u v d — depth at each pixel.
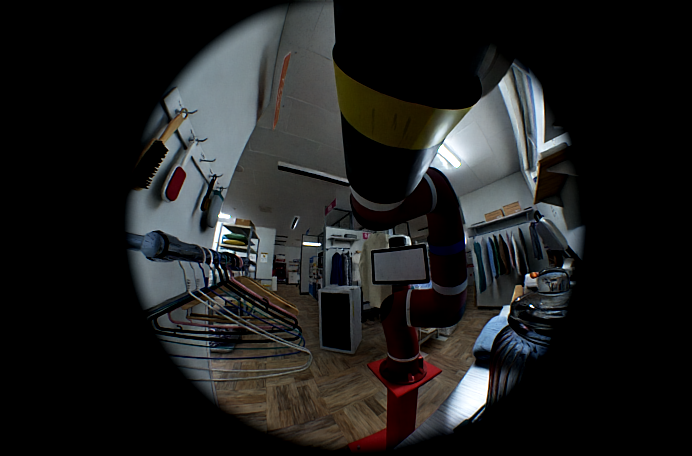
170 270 0.266
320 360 1.268
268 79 0.749
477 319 1.773
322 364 1.195
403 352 0.425
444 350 1.232
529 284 0.568
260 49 0.432
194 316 0.288
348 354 1.416
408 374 0.383
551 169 0.406
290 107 1.128
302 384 0.857
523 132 0.968
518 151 1.397
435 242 0.325
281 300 0.451
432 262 0.348
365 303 3.030
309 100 1.088
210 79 0.253
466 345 1.198
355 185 0.151
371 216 0.218
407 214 0.267
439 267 0.325
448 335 1.532
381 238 1.368
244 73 0.427
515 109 0.774
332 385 0.882
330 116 1.281
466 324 1.724
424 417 0.482
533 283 0.555
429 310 0.369
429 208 0.276
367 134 0.078
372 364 0.501
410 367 0.399
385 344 1.617
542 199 0.767
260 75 0.597
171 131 0.177
